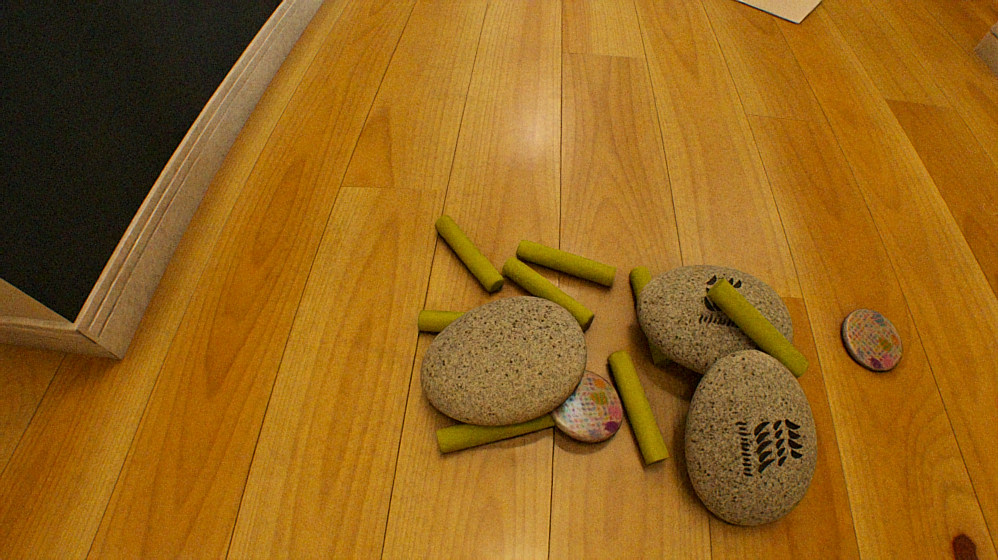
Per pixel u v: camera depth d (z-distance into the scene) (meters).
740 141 0.502
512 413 0.305
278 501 0.310
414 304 0.395
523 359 0.312
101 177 0.340
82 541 0.288
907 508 0.296
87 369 0.361
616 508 0.308
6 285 0.275
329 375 0.362
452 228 0.417
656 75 0.566
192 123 0.445
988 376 0.347
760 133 0.510
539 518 0.305
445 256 0.421
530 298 0.342
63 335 0.332
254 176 0.481
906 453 0.317
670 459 0.324
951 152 0.500
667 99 0.540
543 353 0.312
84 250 0.329
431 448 0.332
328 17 0.661
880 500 0.300
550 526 0.303
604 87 0.552
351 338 0.379
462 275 0.410
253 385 0.357
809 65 0.590
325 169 0.483
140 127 0.377
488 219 0.443
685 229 0.435
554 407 0.311
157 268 0.407
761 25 0.644
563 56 0.588
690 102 0.538
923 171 0.481
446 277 0.410
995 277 0.402
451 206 0.452
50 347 0.365
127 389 0.353
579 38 0.612
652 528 0.299
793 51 0.608
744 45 0.611
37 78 0.278
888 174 0.477
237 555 0.289
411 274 0.412
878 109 0.541
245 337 0.379
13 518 0.295
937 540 0.283
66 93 0.301
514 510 0.308
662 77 0.564
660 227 0.436
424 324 0.370
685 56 0.592
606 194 0.459
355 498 0.312
